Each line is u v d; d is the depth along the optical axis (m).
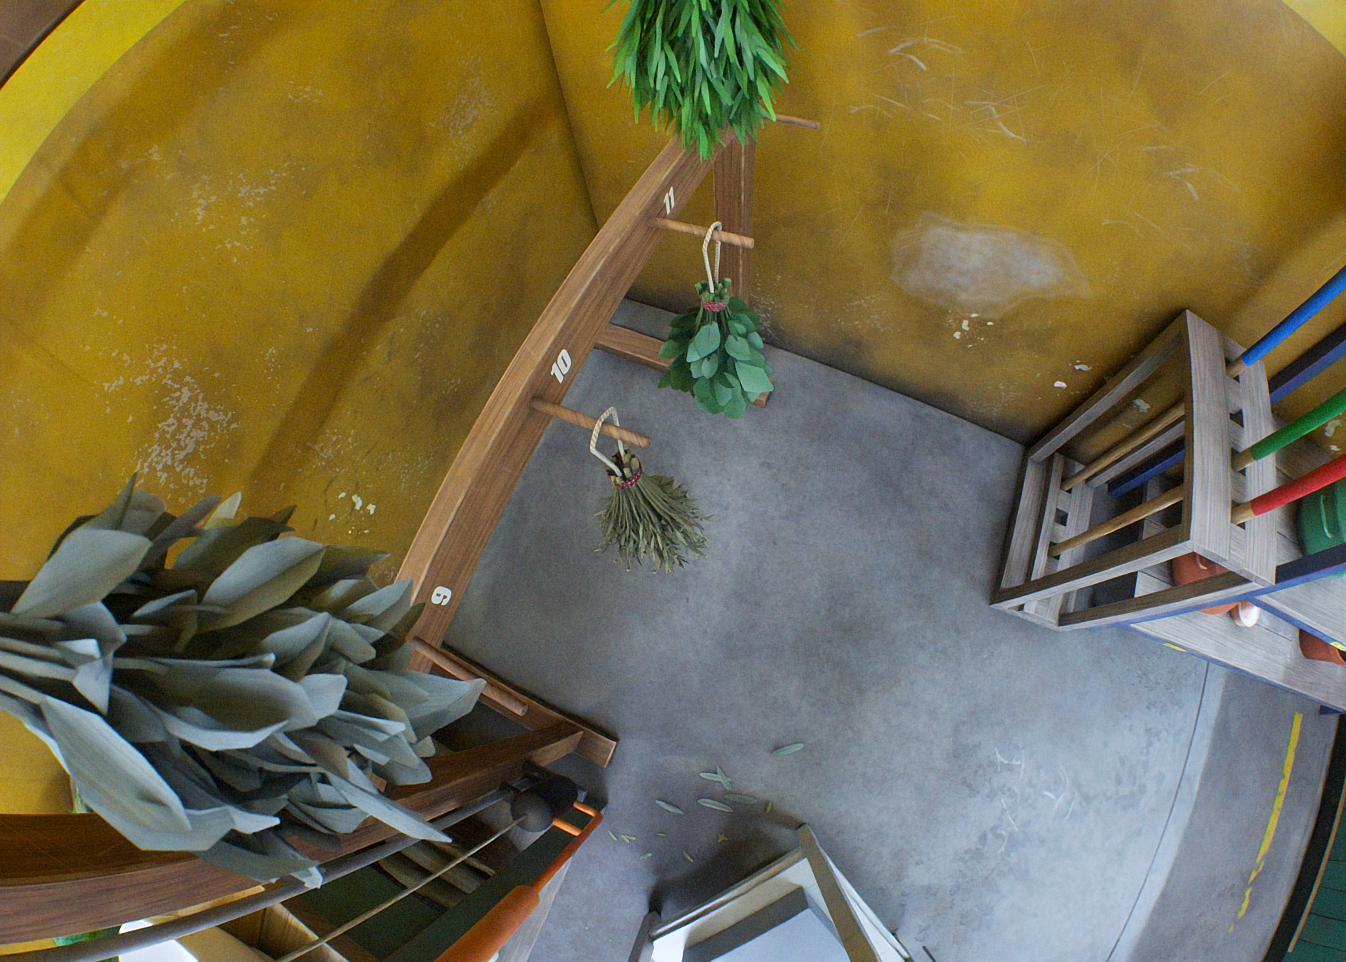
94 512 0.290
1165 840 0.860
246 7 0.242
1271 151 0.357
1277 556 0.592
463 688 0.166
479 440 0.330
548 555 1.142
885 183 0.753
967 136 0.611
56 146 0.137
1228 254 0.522
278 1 0.270
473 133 0.653
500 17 0.562
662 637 1.084
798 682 1.051
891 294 0.981
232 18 0.237
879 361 1.192
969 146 0.625
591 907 0.881
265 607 0.107
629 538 0.556
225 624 0.096
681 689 1.048
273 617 0.111
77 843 0.078
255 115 0.329
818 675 1.055
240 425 0.474
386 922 0.324
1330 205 0.344
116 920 0.076
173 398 0.369
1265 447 0.480
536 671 1.058
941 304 0.944
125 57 0.158
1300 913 0.612
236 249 0.387
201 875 0.144
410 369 0.755
